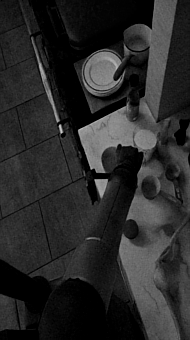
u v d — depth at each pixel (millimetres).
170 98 1046
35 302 771
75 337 328
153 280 912
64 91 1252
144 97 1197
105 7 1327
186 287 894
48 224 1988
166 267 923
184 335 846
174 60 894
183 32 820
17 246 1952
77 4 1357
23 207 2062
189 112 1142
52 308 349
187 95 1081
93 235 467
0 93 2512
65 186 2089
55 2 1415
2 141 2309
